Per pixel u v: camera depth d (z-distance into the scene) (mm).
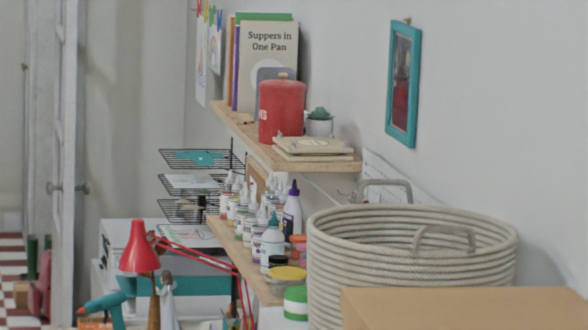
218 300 5055
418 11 3195
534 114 2570
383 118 3447
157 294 4725
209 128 5680
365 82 3594
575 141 2404
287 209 4057
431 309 2161
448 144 3005
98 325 4883
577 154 2396
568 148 2431
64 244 5678
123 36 6166
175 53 6221
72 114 5593
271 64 4135
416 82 3182
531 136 2583
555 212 2482
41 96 8127
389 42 3337
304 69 4197
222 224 4289
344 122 3780
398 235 2652
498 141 2736
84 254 6303
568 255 2430
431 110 3110
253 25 4106
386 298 2205
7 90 9002
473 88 2865
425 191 3078
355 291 2234
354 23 3690
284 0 4442
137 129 6249
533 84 2575
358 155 3631
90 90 6180
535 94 2566
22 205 9057
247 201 4104
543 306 2200
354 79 3689
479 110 2833
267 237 3780
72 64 5558
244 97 4139
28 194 8584
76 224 6255
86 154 6226
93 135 6217
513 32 2665
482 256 2366
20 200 9141
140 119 6244
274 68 4064
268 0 4660
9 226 9142
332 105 3896
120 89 6204
